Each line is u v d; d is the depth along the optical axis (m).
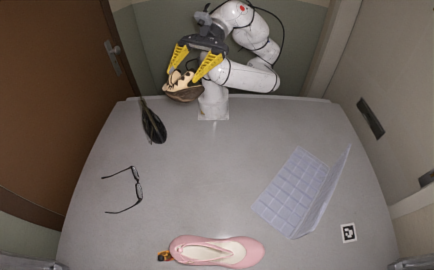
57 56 0.425
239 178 0.516
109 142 0.605
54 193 0.445
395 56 0.520
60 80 0.466
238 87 0.486
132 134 0.630
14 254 0.171
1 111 0.234
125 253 0.365
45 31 0.335
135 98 0.780
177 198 0.476
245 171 0.531
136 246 0.381
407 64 0.457
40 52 0.342
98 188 0.482
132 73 1.031
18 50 0.252
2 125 0.241
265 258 0.368
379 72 0.655
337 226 0.401
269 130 0.635
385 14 0.499
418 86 0.418
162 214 0.444
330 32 0.867
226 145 0.594
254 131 0.633
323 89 1.257
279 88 1.483
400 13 0.404
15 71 0.262
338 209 0.434
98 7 0.572
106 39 0.706
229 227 0.424
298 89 1.473
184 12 0.958
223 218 0.440
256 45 0.481
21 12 0.212
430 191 0.287
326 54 0.997
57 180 0.468
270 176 0.518
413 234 0.322
